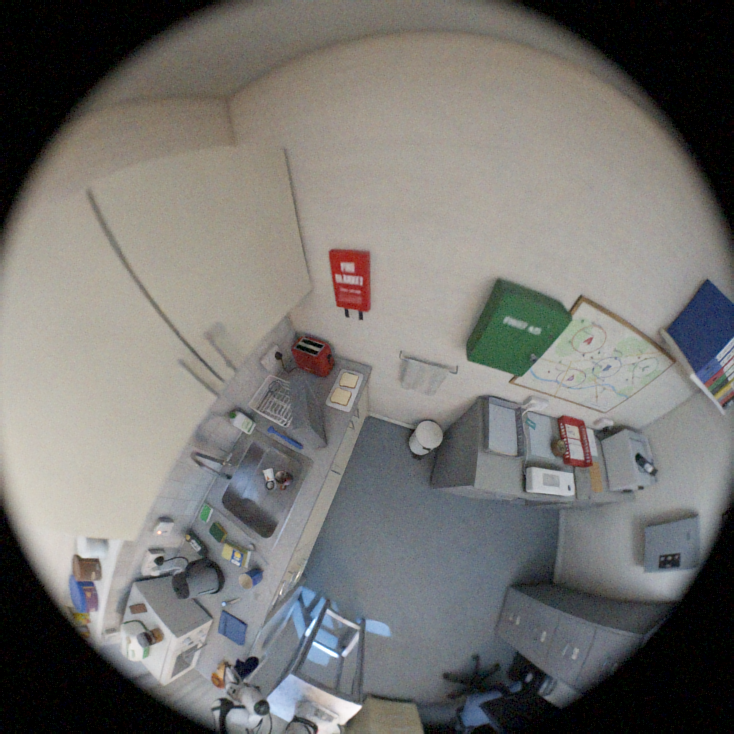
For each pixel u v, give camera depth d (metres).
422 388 1.141
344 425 0.991
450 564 1.035
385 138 0.331
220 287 0.413
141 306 0.227
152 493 0.267
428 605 0.821
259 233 0.466
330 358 1.150
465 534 1.184
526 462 0.793
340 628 0.709
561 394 0.763
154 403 0.292
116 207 0.101
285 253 0.609
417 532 1.246
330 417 1.021
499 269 0.522
